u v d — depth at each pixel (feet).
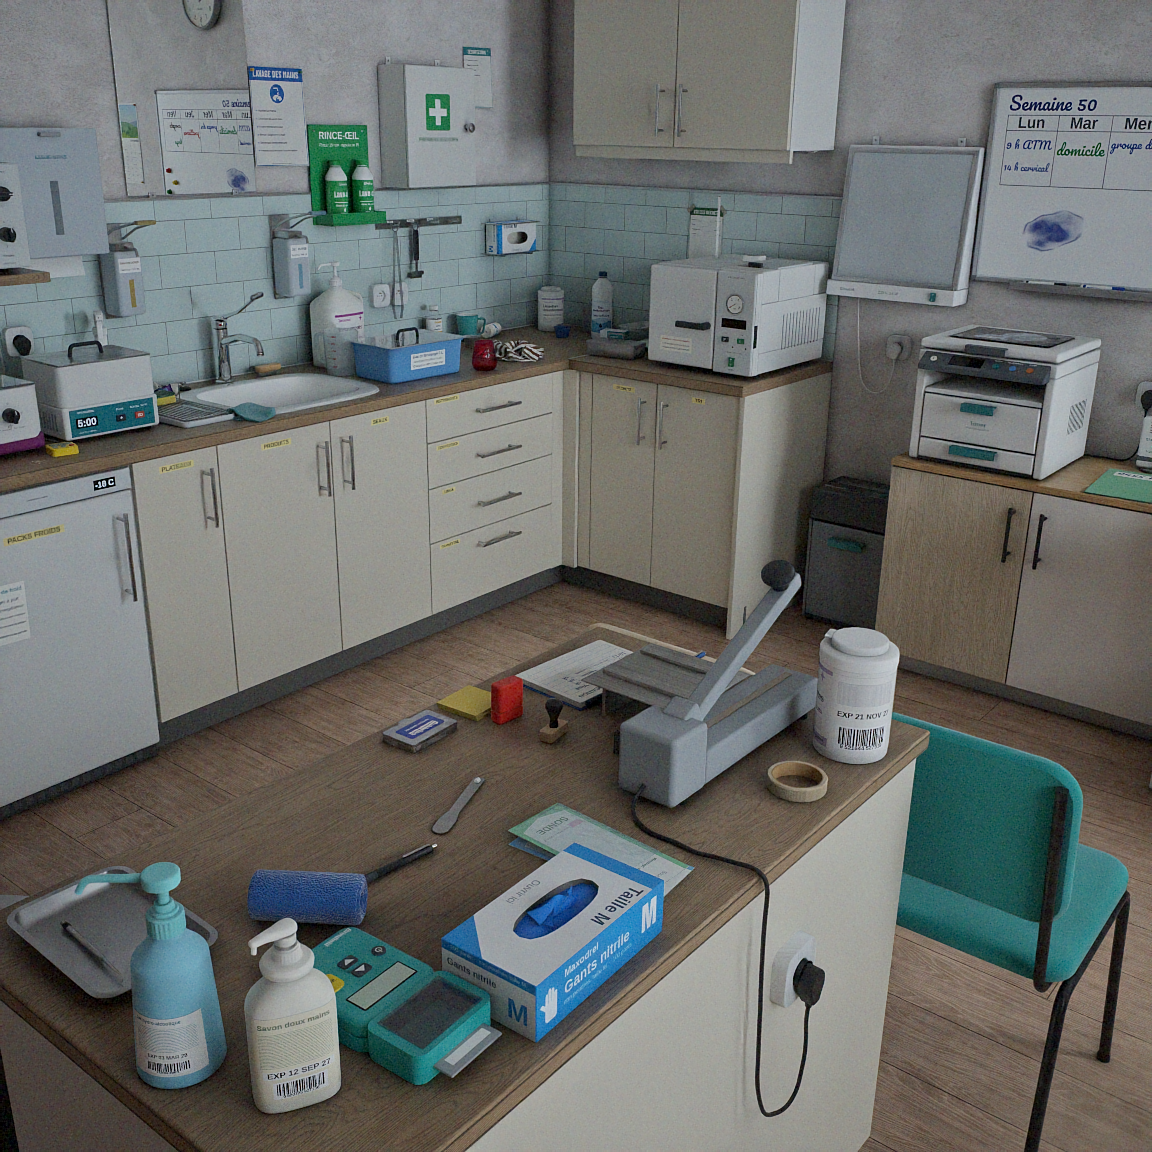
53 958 4.128
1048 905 6.082
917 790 6.361
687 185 15.192
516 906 4.186
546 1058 3.817
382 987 3.941
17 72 10.803
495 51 15.222
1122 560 11.470
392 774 5.456
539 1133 3.959
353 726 11.982
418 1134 3.516
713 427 13.596
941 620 12.793
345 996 3.900
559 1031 3.924
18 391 9.816
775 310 13.413
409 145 13.887
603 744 5.747
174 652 11.186
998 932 6.615
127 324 12.132
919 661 13.292
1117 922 7.375
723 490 13.731
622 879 4.344
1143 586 11.411
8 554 9.715
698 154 13.864
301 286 13.292
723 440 13.558
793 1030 5.509
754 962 4.997
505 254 15.731
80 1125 4.100
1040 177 12.535
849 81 13.566
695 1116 4.885
